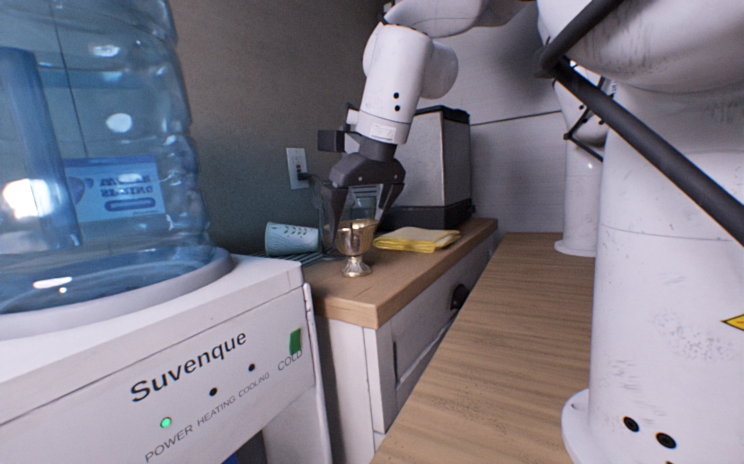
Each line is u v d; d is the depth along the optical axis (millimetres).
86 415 225
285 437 495
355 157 448
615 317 181
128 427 247
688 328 151
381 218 554
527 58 977
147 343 257
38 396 206
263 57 823
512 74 1008
